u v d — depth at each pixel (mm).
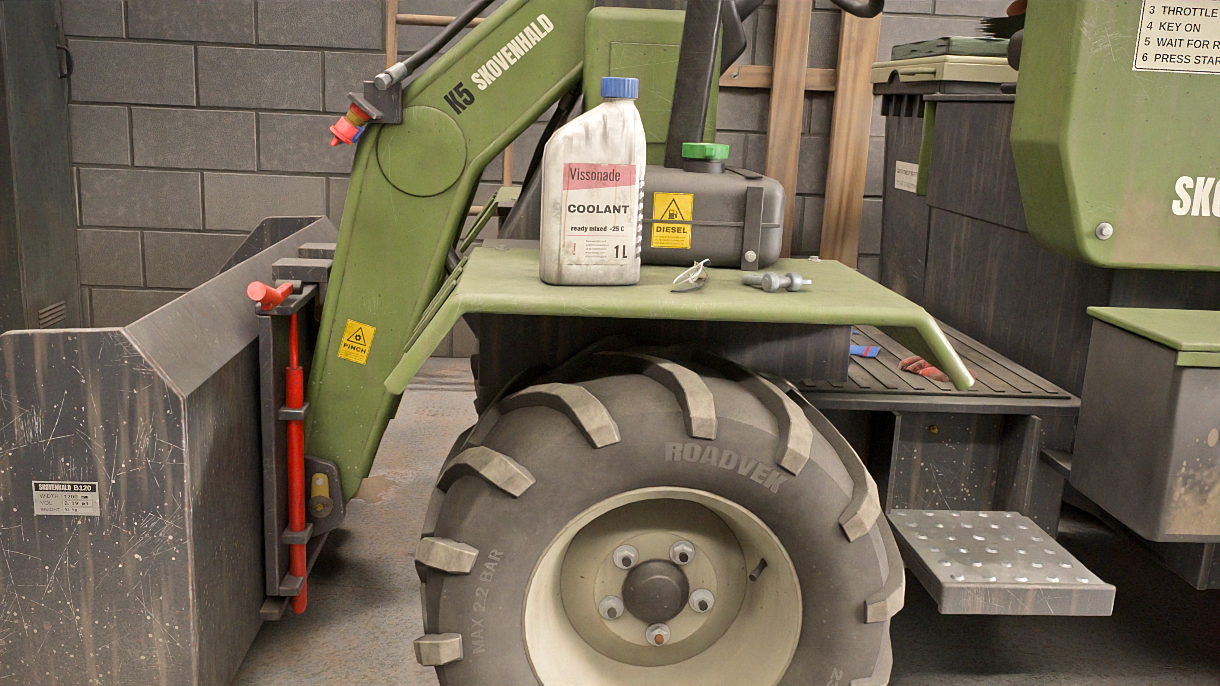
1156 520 1260
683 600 1315
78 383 1228
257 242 2380
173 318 1356
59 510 1260
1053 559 1379
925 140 2279
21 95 3066
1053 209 1437
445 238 1640
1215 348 1207
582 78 1614
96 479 1255
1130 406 1308
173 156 3449
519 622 1244
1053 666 1771
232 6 3356
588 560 1330
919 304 2853
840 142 3510
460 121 1602
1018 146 1487
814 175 3582
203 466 1327
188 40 3371
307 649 1717
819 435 1268
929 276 2223
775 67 3448
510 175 3162
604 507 1226
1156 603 2022
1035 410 1509
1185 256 1405
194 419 1286
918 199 2846
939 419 1589
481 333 1511
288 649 1715
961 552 1388
